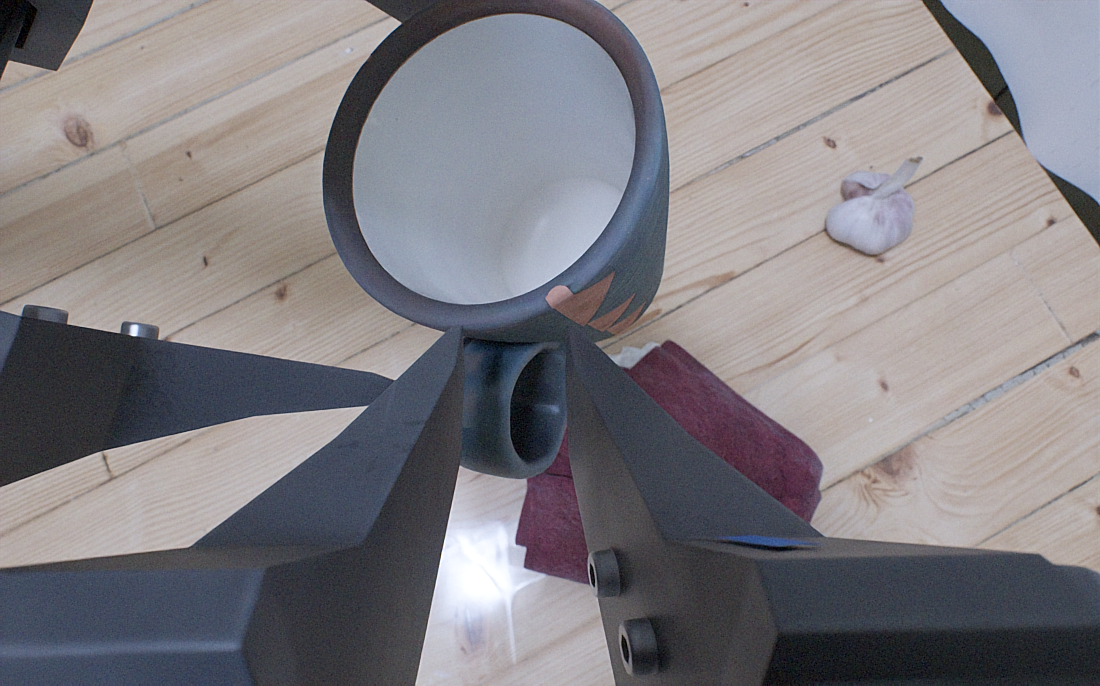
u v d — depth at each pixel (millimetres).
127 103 549
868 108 545
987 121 542
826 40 557
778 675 51
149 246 525
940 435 492
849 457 490
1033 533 478
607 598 102
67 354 92
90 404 98
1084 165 511
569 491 435
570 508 440
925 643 50
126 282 519
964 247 521
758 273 518
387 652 85
